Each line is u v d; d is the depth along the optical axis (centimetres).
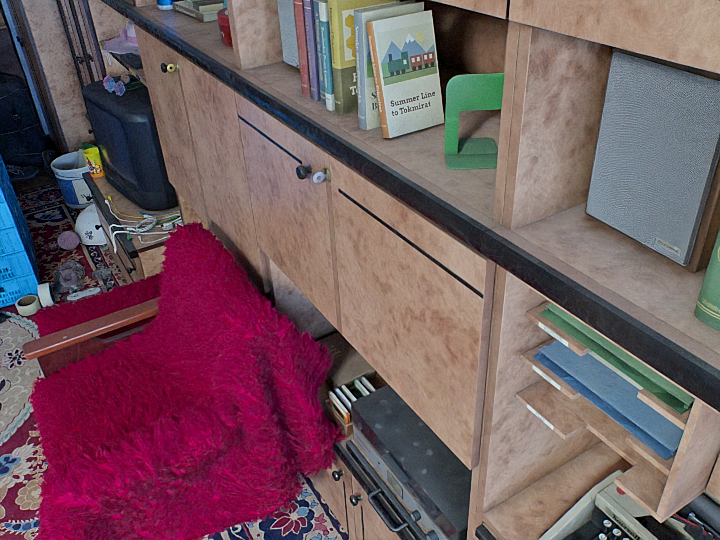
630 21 56.9
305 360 162.5
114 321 198.4
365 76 109.3
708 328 65.7
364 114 113.1
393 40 105.5
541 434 113.9
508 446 109.6
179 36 178.0
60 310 235.4
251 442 160.0
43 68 370.7
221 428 157.7
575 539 109.0
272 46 150.0
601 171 79.6
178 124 208.1
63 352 195.2
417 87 110.0
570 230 82.9
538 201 83.7
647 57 69.9
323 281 141.8
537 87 74.1
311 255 143.0
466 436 107.9
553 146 80.3
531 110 75.3
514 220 82.9
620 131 75.1
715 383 59.9
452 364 104.1
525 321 94.9
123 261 297.8
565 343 88.4
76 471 146.5
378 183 103.2
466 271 91.9
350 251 124.2
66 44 371.2
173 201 281.6
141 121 258.9
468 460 110.0
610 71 73.8
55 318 230.8
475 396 101.1
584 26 61.2
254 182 160.8
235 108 155.1
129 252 255.1
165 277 197.3
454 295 96.8
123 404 183.4
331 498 194.2
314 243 139.1
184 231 191.3
